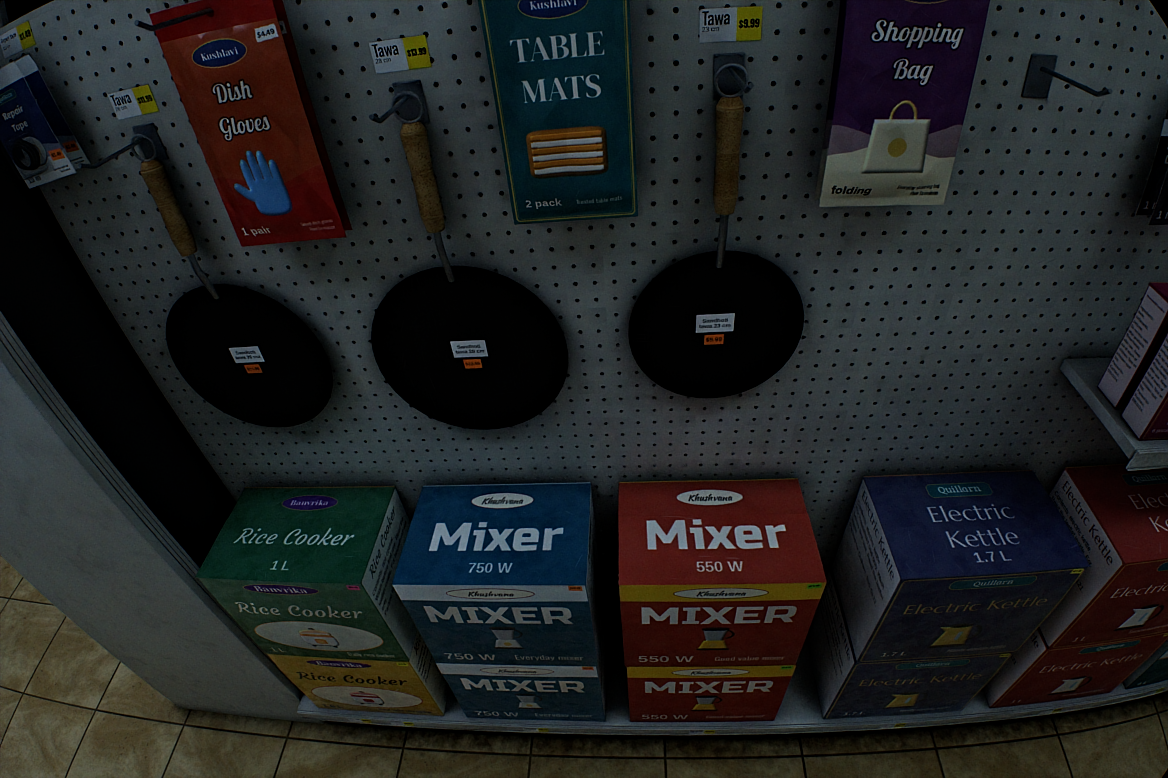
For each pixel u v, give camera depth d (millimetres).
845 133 581
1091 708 1205
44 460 782
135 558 940
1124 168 616
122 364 880
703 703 1132
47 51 588
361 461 1028
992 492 915
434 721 1249
